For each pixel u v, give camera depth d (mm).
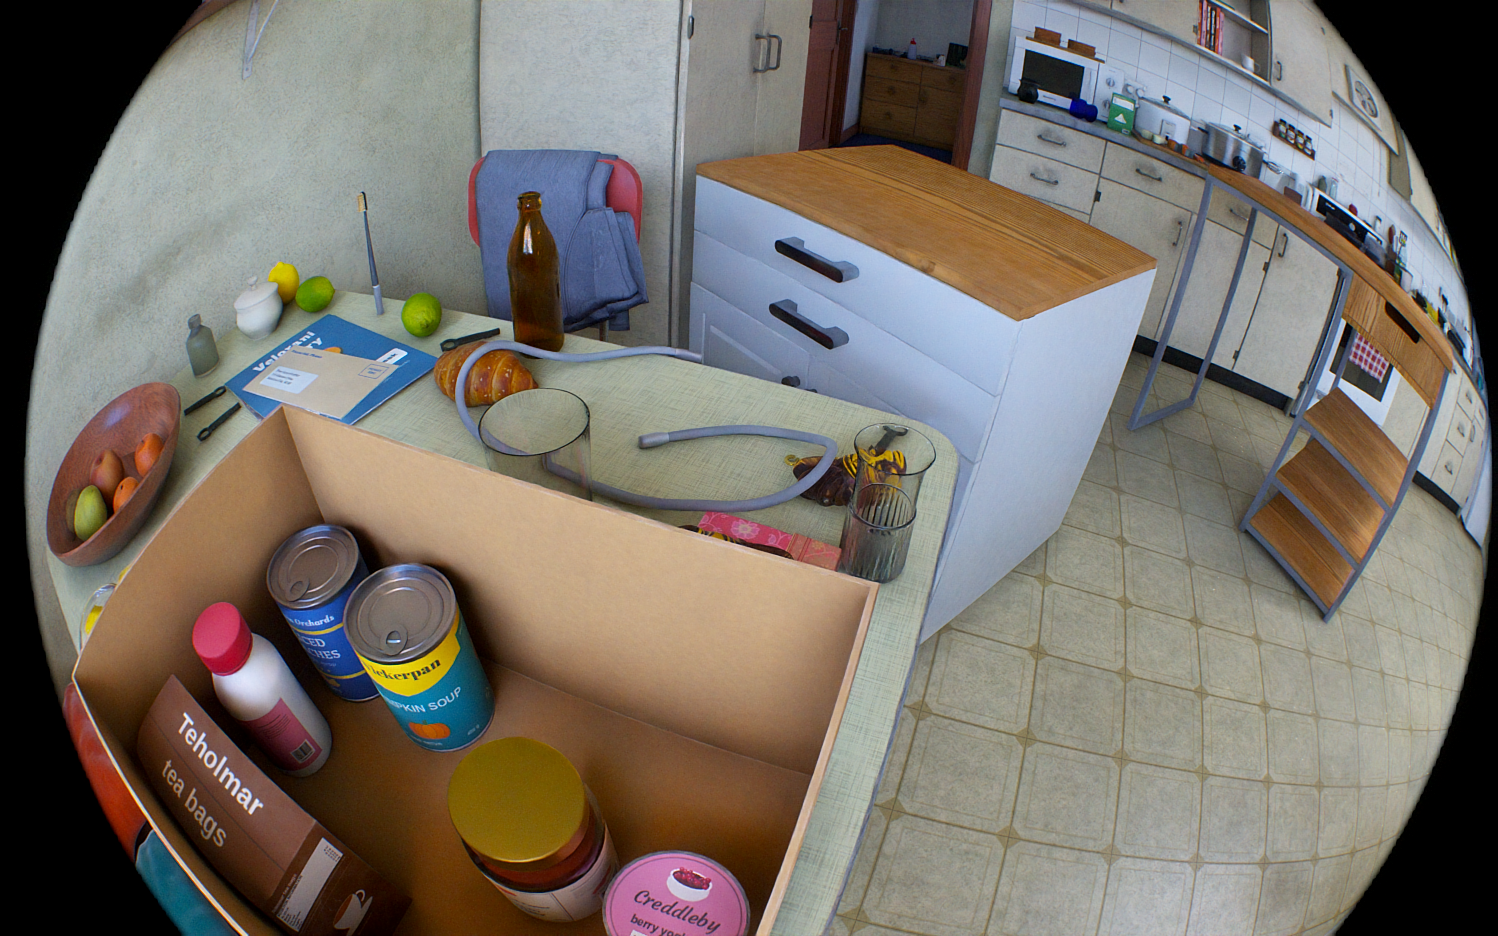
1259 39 1695
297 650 427
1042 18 2281
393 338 820
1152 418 2165
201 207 750
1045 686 1350
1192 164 1956
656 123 1283
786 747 411
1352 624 1459
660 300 1550
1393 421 2041
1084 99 2154
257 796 232
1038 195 2324
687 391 755
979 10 2366
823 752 238
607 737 436
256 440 357
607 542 340
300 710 354
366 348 788
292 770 356
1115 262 1133
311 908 222
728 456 675
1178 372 2518
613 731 440
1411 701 1163
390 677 348
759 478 654
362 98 1024
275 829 222
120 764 166
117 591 237
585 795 285
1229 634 1456
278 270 856
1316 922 710
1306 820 988
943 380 1058
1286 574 1630
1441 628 1377
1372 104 1358
